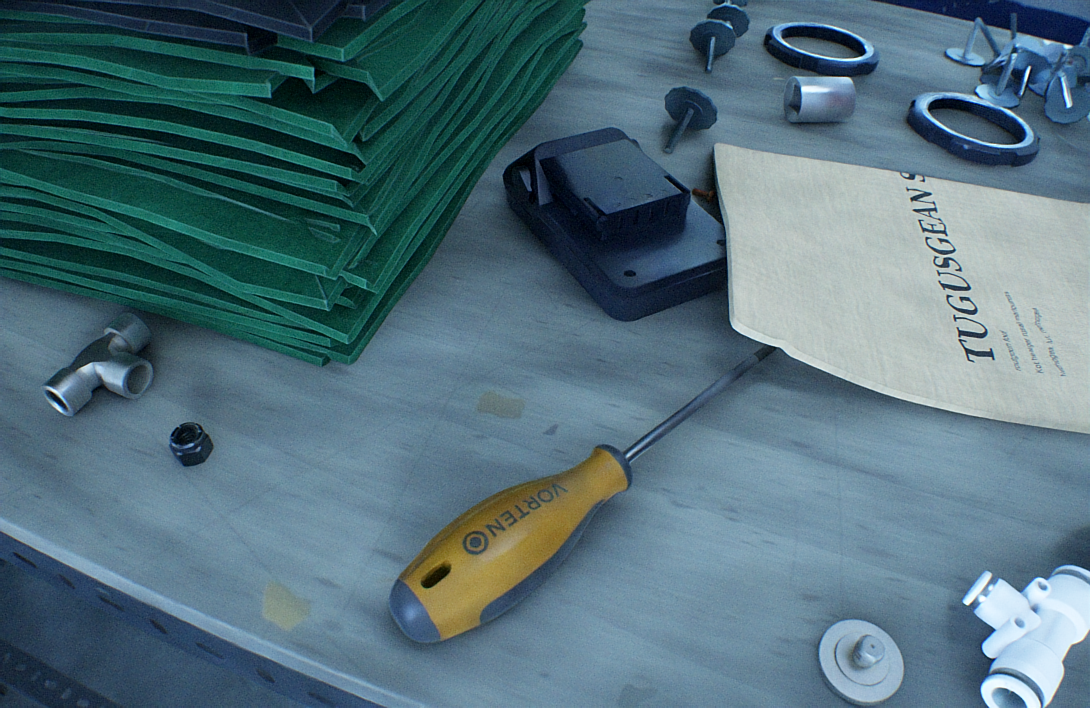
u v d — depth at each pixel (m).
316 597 0.246
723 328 0.353
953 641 0.239
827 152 0.486
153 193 0.296
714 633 0.242
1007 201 0.445
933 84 0.586
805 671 0.232
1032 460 0.298
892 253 0.395
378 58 0.282
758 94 0.547
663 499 0.281
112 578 0.250
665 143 0.483
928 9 1.945
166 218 0.287
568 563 0.260
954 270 0.388
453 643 0.237
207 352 0.329
